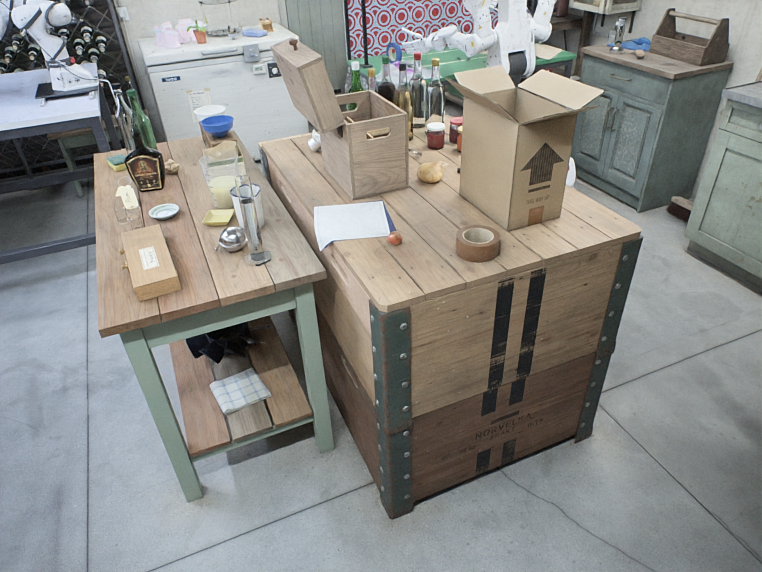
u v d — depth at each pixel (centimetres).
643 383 224.5
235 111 398.0
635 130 325.4
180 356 216.1
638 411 212.9
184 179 211.4
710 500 181.5
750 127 249.0
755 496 182.1
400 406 152.5
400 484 172.4
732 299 266.9
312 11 447.1
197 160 226.4
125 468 201.6
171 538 178.7
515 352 160.8
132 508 188.2
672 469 191.5
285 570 168.6
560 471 192.9
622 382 225.4
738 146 255.6
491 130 151.1
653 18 344.3
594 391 189.3
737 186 261.9
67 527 183.5
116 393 232.7
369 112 193.9
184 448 175.3
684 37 321.7
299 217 191.3
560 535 174.1
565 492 186.2
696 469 191.1
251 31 388.1
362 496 188.1
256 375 204.6
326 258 170.0
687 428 205.4
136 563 172.5
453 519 179.9
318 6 446.9
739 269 278.4
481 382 161.9
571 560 167.6
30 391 235.8
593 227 157.2
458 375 156.0
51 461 205.6
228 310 156.1
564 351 170.3
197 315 153.0
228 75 383.7
